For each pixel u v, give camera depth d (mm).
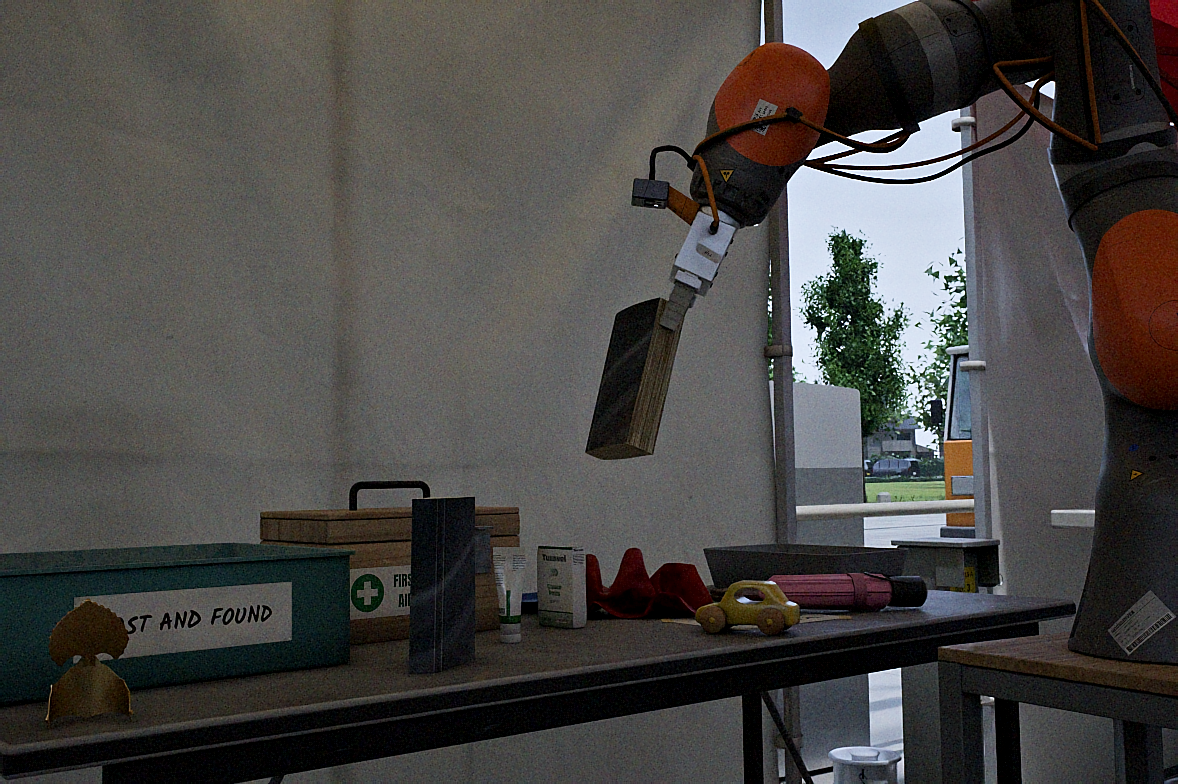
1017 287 3302
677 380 2499
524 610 1810
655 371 1421
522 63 2280
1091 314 1439
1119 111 1427
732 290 2579
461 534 1327
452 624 1302
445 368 2158
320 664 1317
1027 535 3225
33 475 1712
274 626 1284
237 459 1904
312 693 1158
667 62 2540
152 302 1834
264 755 1079
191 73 1898
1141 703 1270
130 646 1186
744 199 1437
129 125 1841
